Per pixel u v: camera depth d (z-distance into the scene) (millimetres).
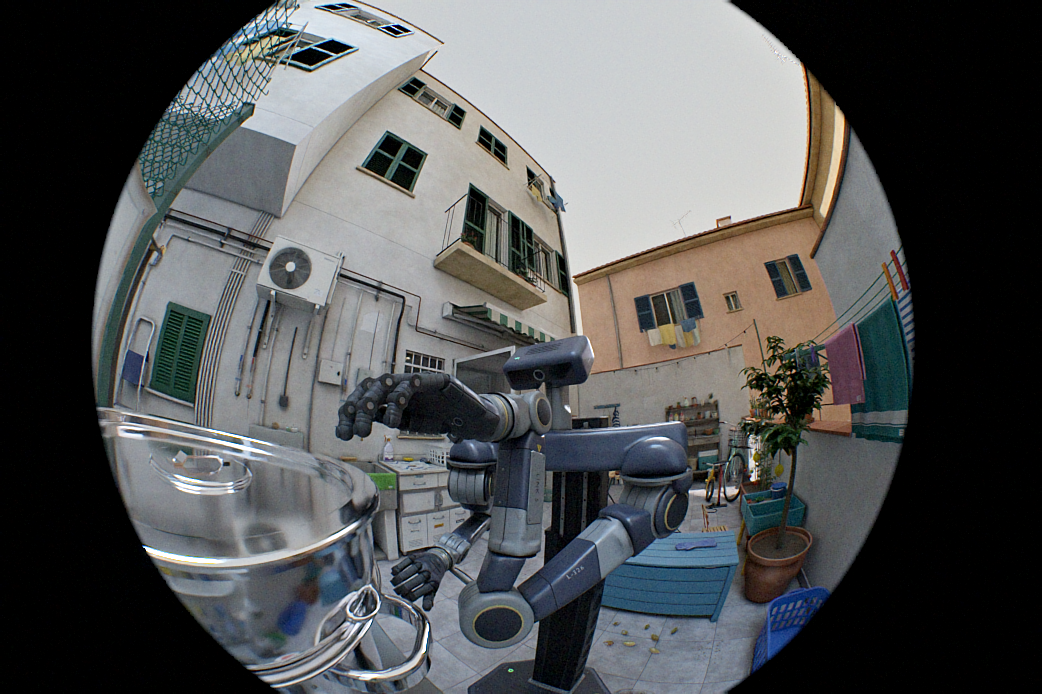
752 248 4861
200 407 935
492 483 543
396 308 2684
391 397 172
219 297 1198
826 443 485
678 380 4070
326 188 2101
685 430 365
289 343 1734
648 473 313
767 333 4402
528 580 249
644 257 7377
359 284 2375
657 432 383
